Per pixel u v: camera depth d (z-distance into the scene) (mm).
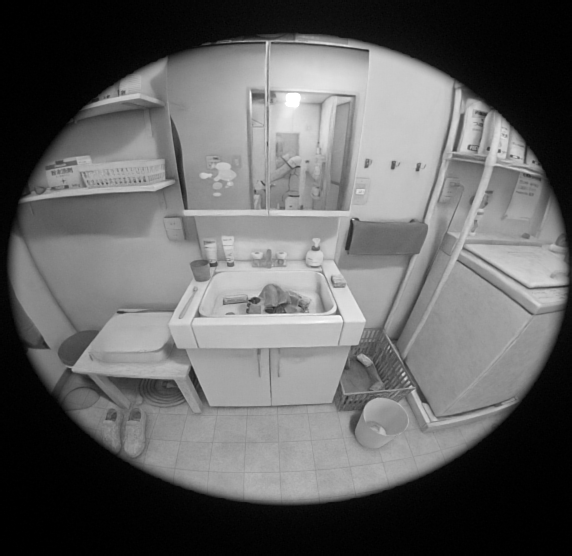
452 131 796
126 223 995
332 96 653
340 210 871
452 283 994
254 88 630
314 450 988
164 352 913
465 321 910
